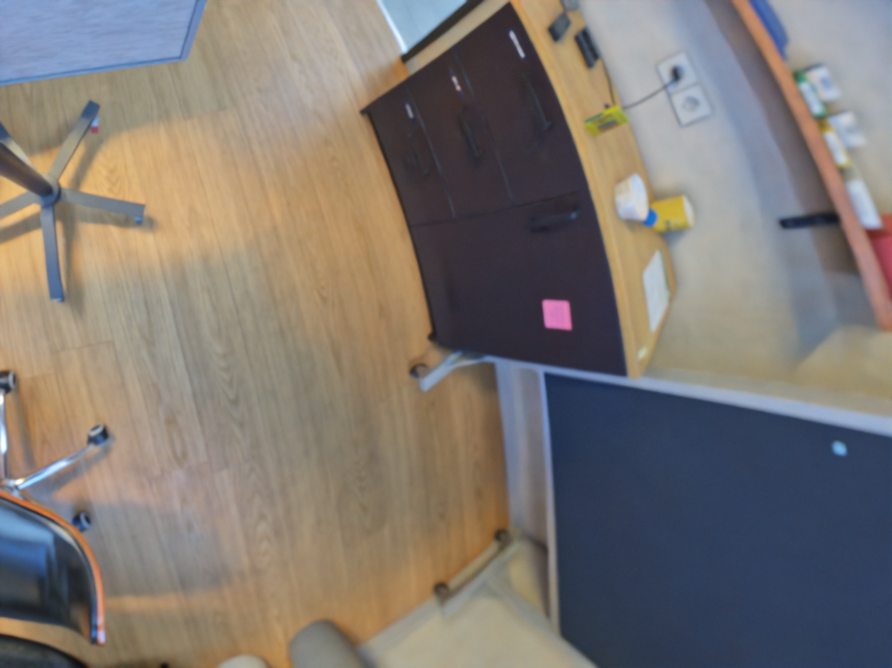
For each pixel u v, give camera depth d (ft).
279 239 3.589
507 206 1.995
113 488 2.552
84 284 3.446
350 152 3.947
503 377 2.445
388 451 2.456
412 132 3.174
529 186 1.772
